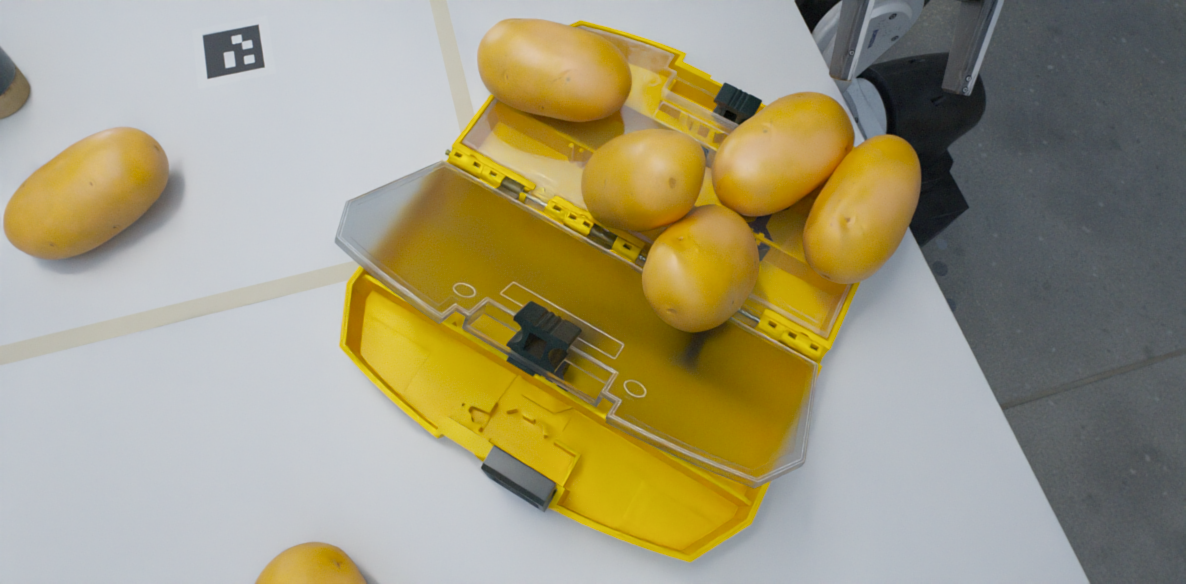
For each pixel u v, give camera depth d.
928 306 0.487
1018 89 1.451
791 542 0.425
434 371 0.455
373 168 0.513
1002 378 1.213
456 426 0.416
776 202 0.440
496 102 0.511
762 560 0.420
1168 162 1.394
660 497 0.429
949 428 0.454
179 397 0.445
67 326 0.461
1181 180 1.379
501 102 0.508
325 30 0.560
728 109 0.498
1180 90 1.464
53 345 0.455
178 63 0.543
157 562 0.409
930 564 0.422
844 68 0.408
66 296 0.468
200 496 0.423
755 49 0.567
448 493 0.429
